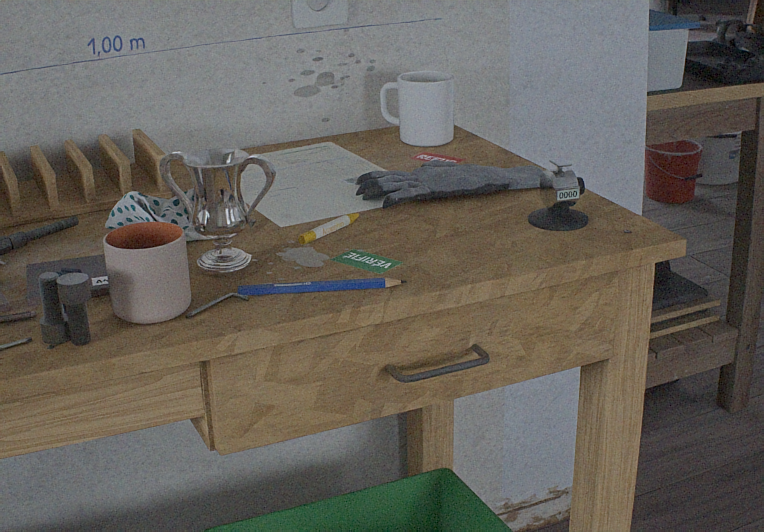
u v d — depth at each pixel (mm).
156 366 1038
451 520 1774
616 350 1305
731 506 2173
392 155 1584
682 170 3838
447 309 1168
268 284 1150
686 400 2592
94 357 1021
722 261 3383
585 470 1397
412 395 1187
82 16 1483
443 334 1176
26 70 1477
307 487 1898
